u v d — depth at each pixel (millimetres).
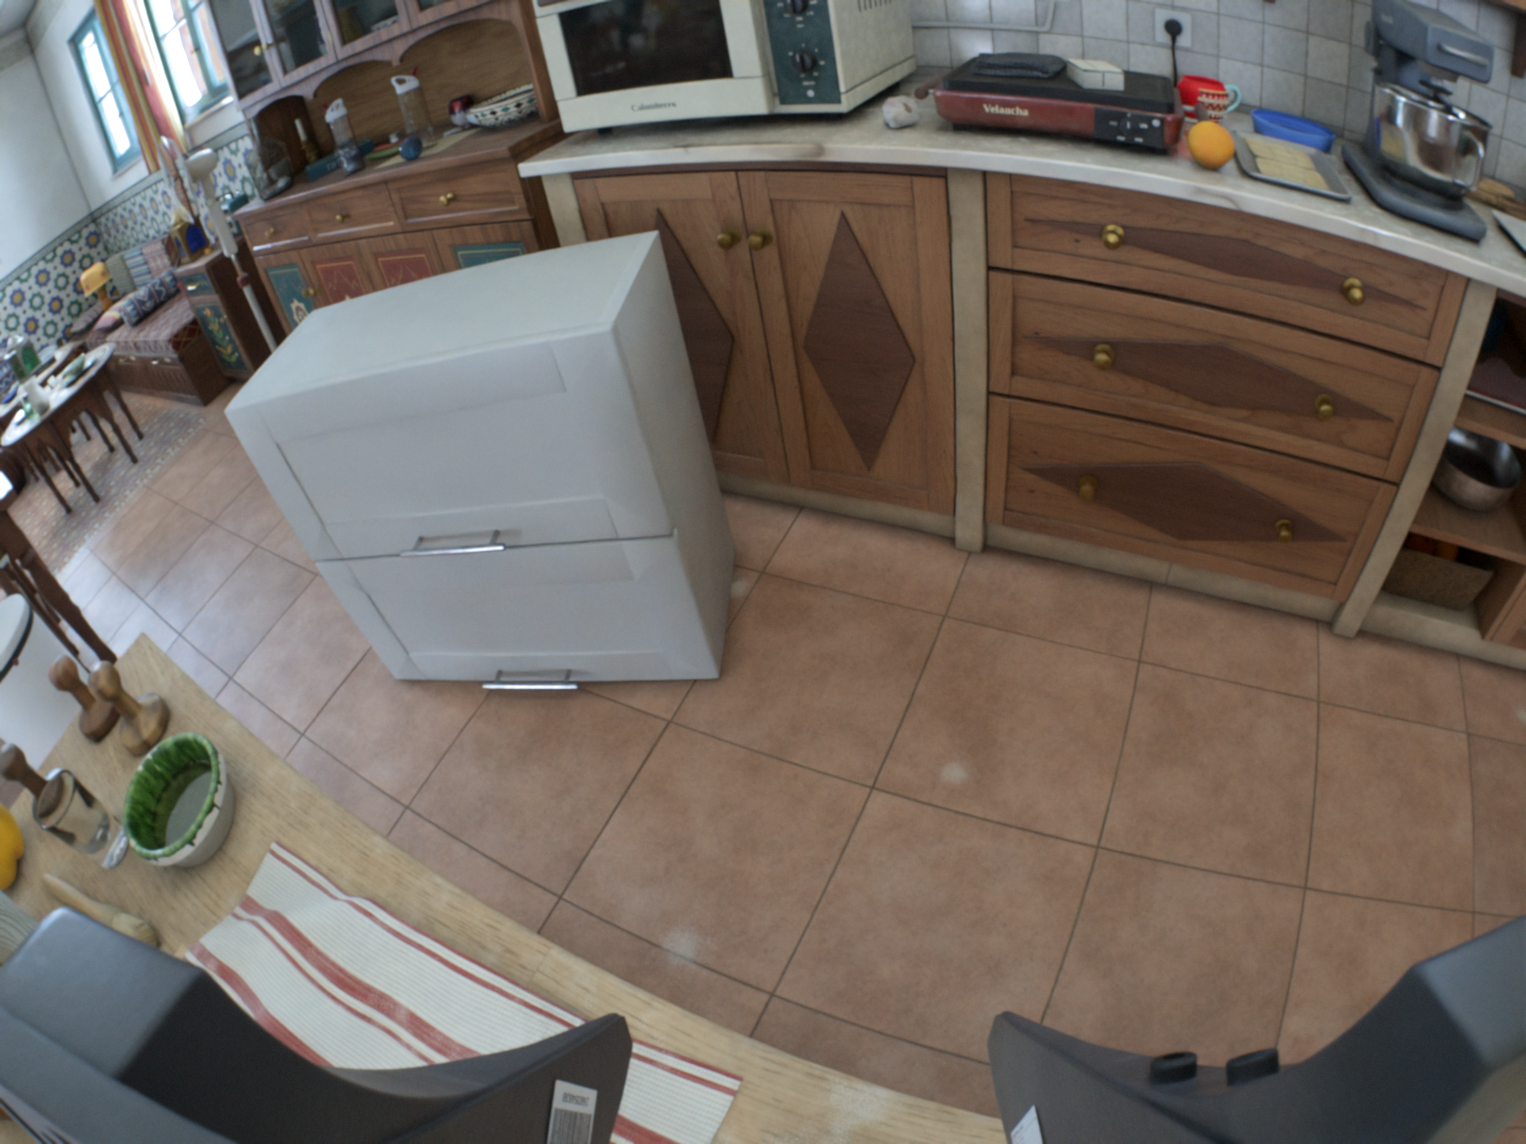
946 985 1032
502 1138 70
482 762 1443
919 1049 962
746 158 1189
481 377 1055
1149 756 1249
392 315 1207
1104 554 1539
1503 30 745
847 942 1111
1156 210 994
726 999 1063
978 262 1200
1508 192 883
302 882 388
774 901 1180
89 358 2543
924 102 1292
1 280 3134
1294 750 1181
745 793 1335
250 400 1099
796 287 1403
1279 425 1131
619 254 1191
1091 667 1408
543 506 1226
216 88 2446
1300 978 883
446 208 1799
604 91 1294
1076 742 1300
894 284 1311
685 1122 283
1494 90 845
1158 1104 60
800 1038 1003
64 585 2198
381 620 1473
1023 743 1320
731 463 1802
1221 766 1199
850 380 1496
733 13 1086
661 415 1229
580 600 1391
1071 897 1097
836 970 1079
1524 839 877
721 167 1270
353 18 1588
